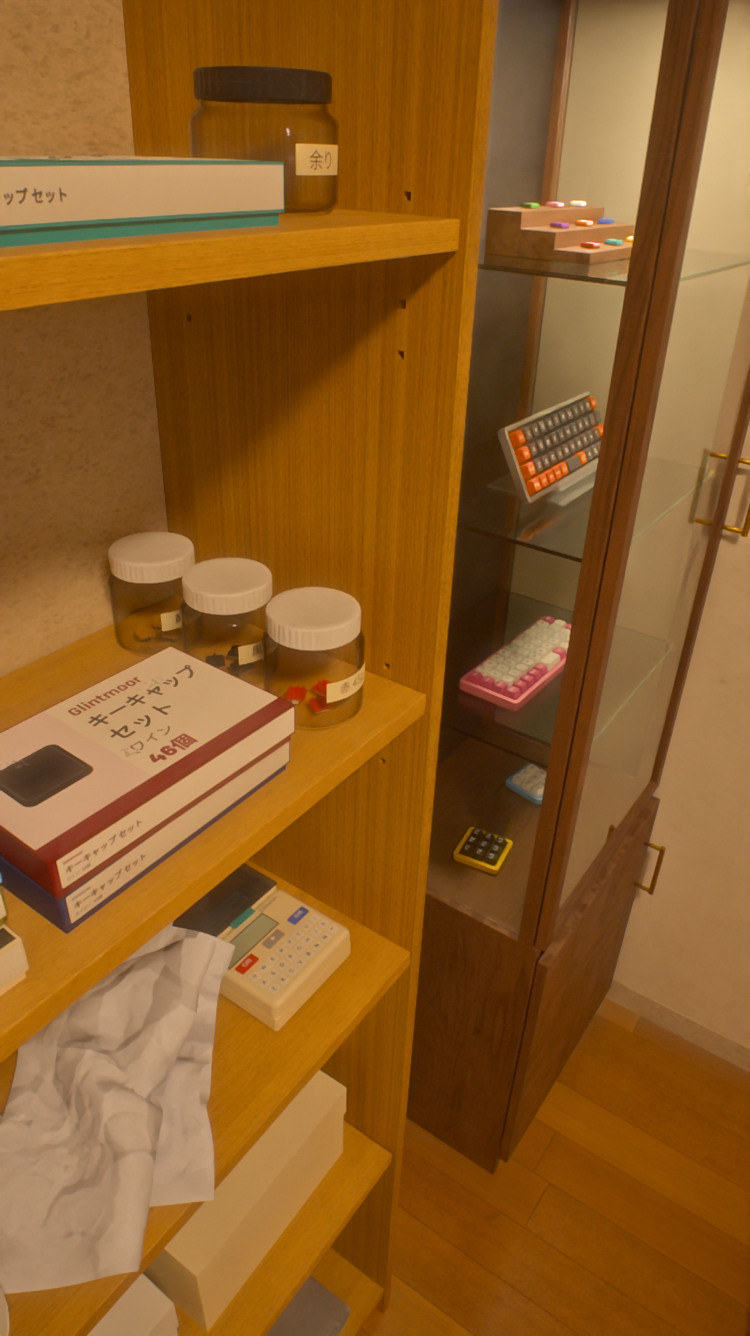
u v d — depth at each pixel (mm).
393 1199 1084
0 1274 578
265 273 399
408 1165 1448
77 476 694
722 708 1349
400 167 525
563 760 995
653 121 678
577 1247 1341
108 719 547
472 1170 1444
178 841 524
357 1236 1189
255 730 544
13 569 673
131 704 562
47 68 564
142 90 611
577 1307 1267
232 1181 868
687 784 1441
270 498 704
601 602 886
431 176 516
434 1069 1407
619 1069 1615
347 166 545
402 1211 1383
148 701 566
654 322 744
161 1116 661
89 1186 617
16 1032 424
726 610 1281
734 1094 1575
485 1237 1351
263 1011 754
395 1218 1124
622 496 826
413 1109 1497
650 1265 1320
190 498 760
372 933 862
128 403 713
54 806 475
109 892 486
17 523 663
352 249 443
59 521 694
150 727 541
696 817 1457
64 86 578
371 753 644
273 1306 883
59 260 312
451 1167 1448
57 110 580
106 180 342
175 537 727
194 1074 693
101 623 766
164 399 728
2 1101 694
